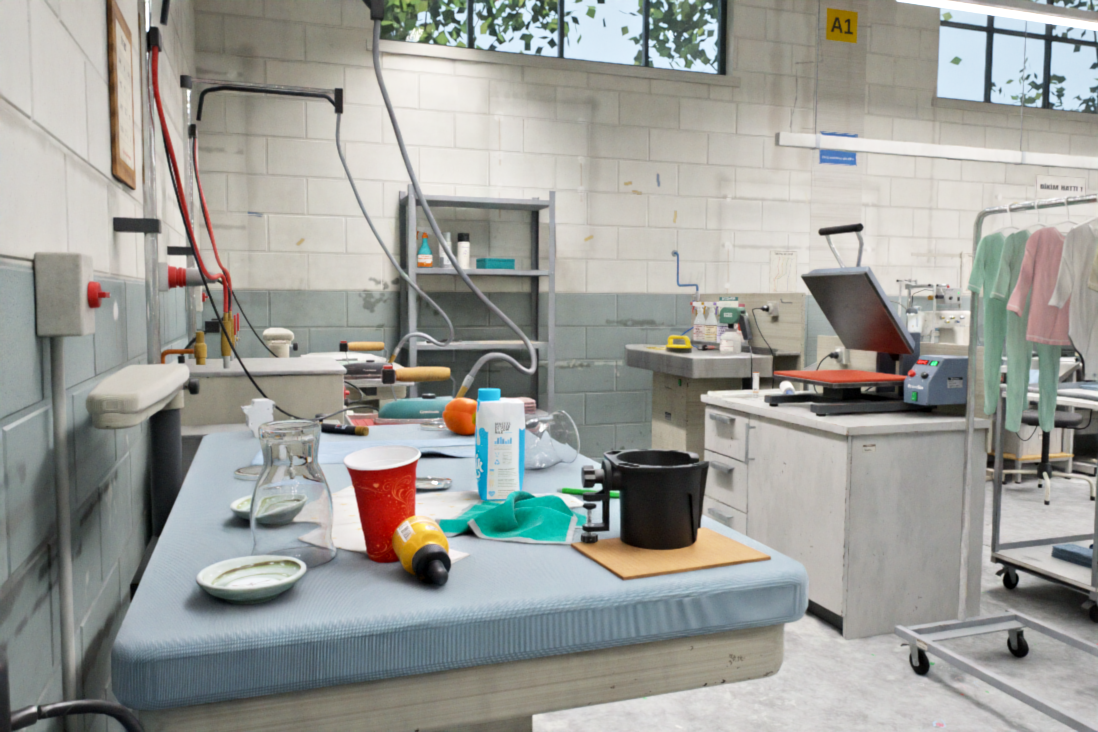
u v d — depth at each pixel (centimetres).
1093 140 625.6
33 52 120.2
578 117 494.6
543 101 487.1
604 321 509.0
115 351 181.6
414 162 465.8
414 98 463.4
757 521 336.1
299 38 442.0
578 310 503.1
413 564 81.4
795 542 312.2
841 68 550.3
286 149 443.7
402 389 336.2
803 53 540.6
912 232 578.5
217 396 233.5
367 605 76.1
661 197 515.4
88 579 150.5
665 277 520.1
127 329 198.5
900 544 293.4
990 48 599.7
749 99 530.4
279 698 71.9
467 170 475.6
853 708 240.0
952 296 518.3
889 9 559.5
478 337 484.4
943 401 301.4
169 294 289.0
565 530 99.6
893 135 567.6
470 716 77.6
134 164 205.3
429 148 468.1
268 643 69.8
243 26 432.9
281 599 77.5
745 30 526.0
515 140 483.4
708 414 371.8
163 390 132.4
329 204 452.7
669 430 442.2
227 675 68.7
